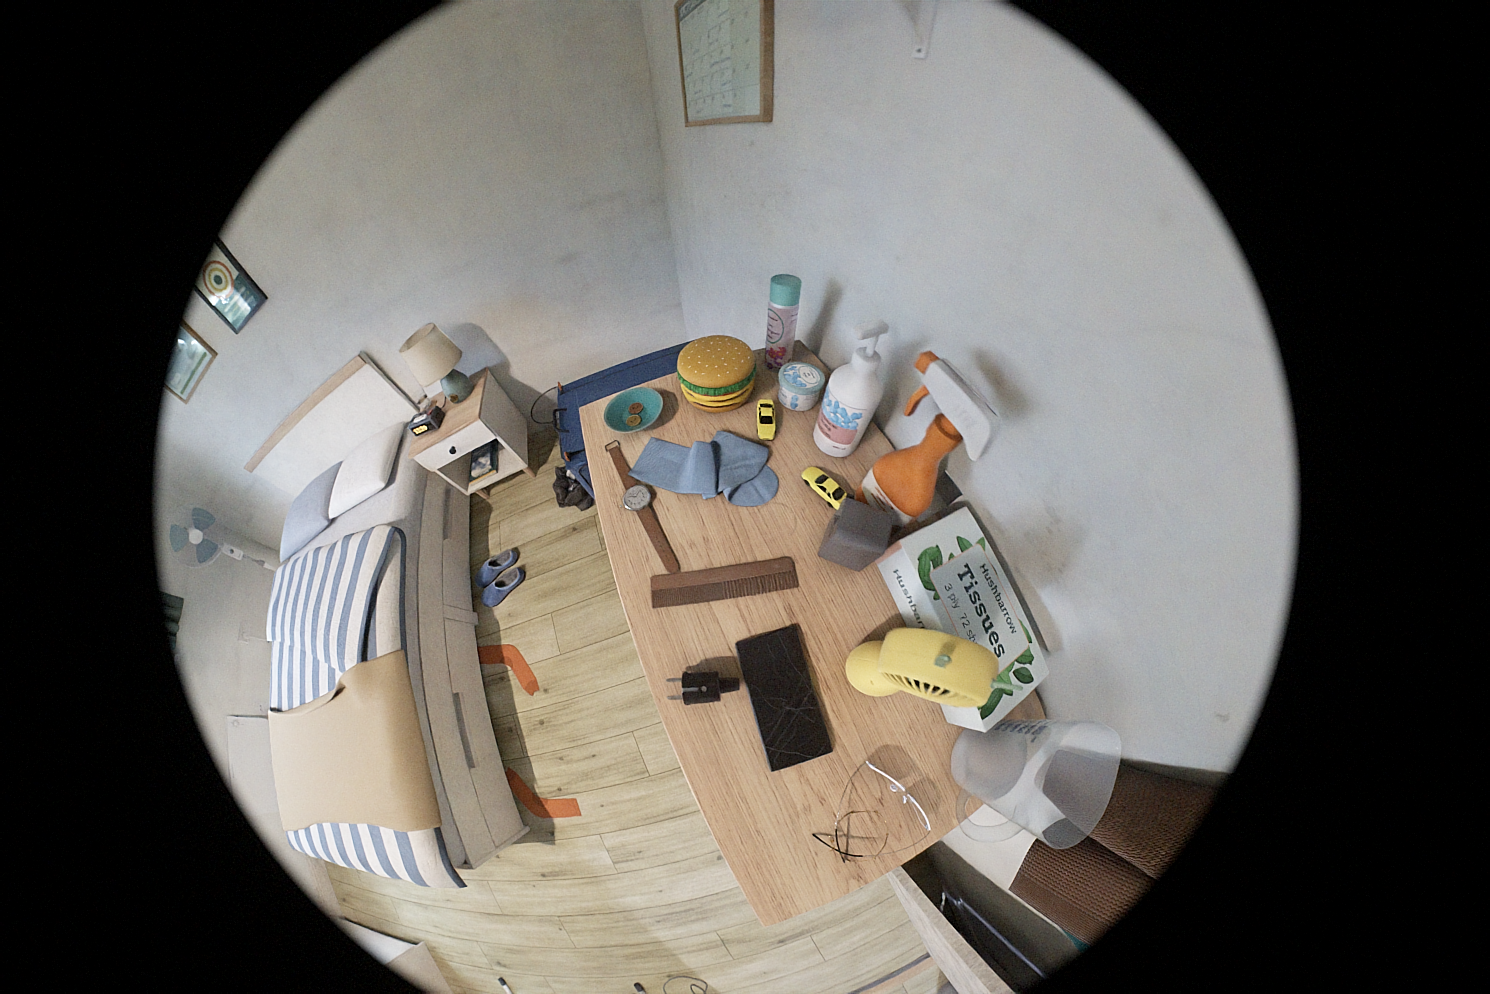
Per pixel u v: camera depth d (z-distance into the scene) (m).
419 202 0.519
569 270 1.039
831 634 0.329
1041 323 0.180
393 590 0.747
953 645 0.157
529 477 1.526
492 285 0.926
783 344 0.465
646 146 0.723
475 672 1.009
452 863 0.400
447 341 0.875
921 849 0.198
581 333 1.320
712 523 0.397
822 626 0.334
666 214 0.993
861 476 0.421
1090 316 0.134
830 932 0.541
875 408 0.350
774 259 0.543
